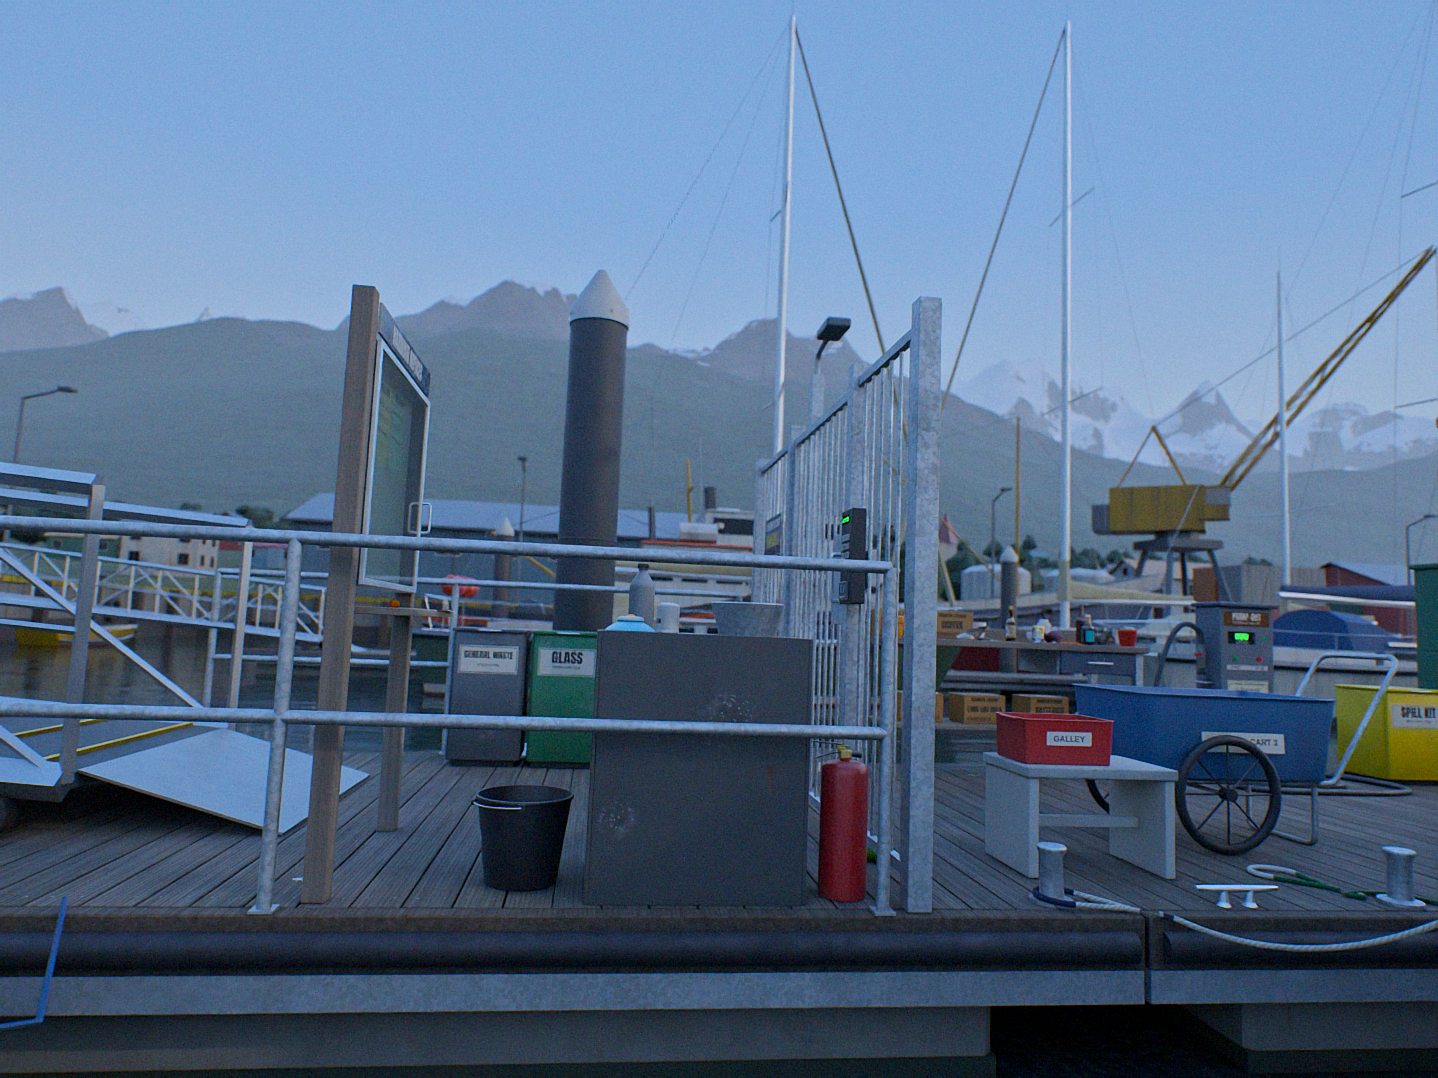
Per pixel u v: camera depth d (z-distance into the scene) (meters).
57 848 3.157
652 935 2.678
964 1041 2.925
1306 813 4.865
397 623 3.676
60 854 3.085
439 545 2.738
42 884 2.754
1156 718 3.869
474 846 3.426
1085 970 2.856
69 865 2.963
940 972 2.800
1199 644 6.244
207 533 2.656
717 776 2.863
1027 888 3.171
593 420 6.239
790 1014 2.863
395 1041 2.708
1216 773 3.912
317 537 2.694
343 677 2.752
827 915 2.775
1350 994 2.965
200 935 2.523
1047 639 5.699
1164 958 2.883
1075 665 5.631
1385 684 4.125
